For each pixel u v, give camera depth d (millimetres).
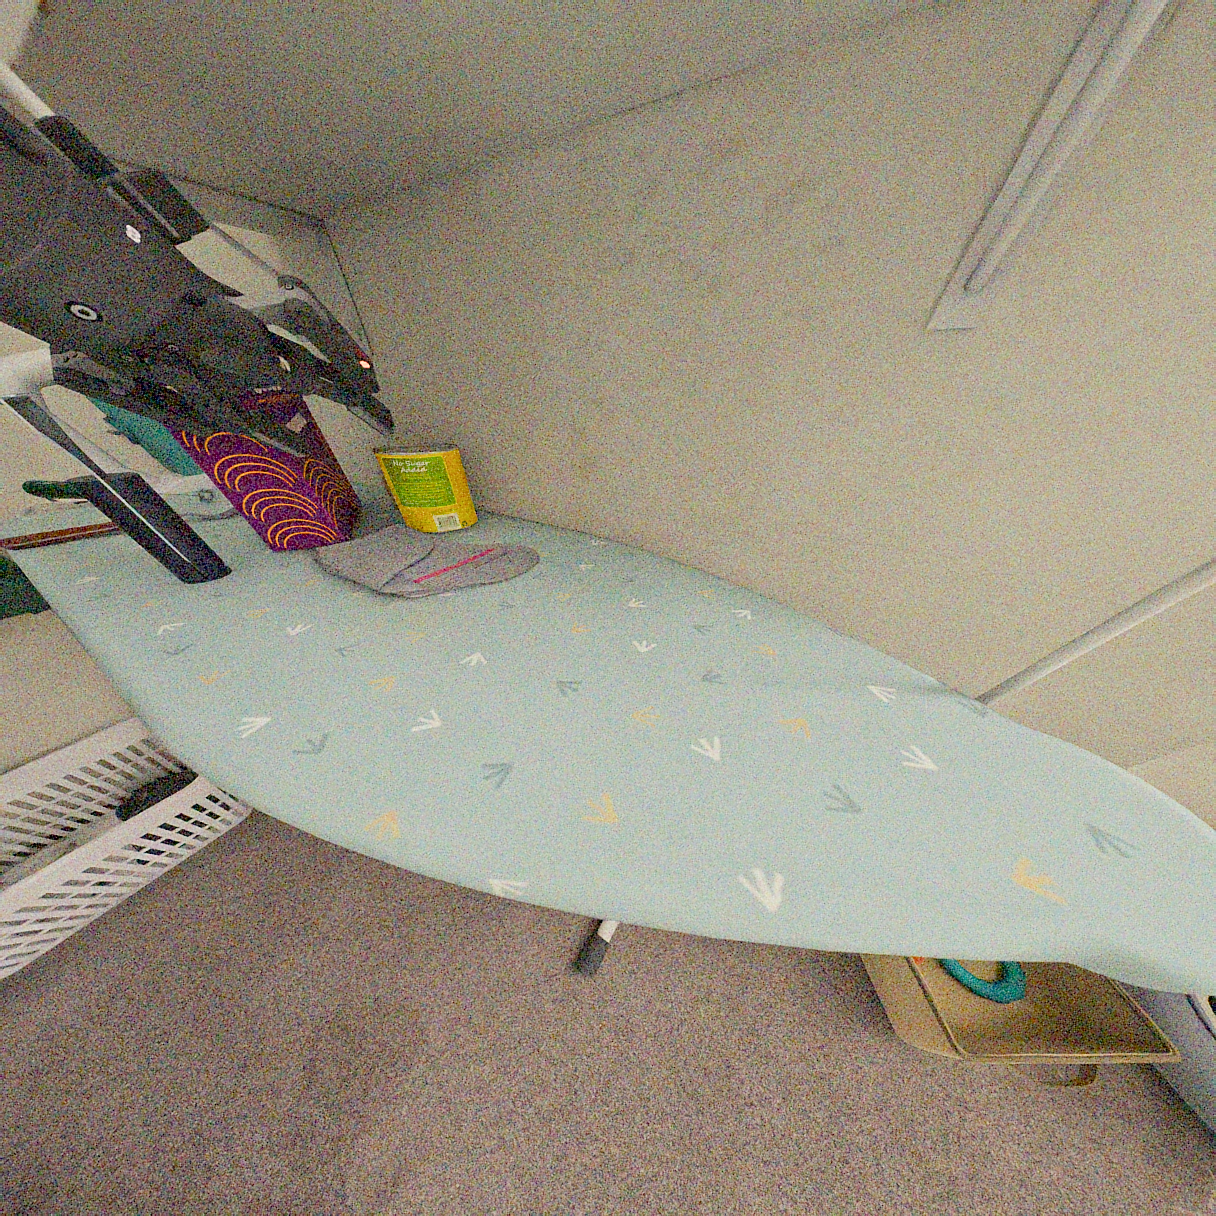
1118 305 167
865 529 280
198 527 394
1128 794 143
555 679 196
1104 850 125
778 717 175
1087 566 230
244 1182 442
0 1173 446
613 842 127
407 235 311
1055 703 292
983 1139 471
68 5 147
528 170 242
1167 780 319
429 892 695
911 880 117
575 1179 445
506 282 295
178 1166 451
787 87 173
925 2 144
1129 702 266
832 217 192
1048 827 132
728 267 224
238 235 407
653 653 215
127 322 139
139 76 182
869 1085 506
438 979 594
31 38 162
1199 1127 479
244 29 157
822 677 199
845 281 204
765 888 115
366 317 390
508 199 258
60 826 786
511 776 148
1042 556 237
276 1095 496
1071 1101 496
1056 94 143
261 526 317
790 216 198
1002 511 233
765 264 215
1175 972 100
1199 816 412
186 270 146
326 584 286
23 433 564
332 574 295
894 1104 493
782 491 292
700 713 176
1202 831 131
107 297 131
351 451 580
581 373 312
